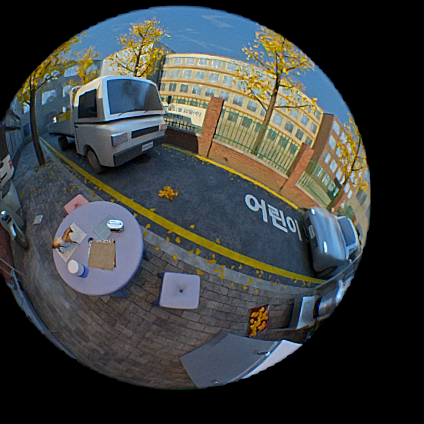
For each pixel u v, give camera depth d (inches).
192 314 31.21
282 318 20.97
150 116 76.13
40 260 25.08
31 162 79.31
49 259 28.90
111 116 48.69
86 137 59.56
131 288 35.73
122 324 22.95
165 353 15.47
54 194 57.13
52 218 44.84
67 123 59.58
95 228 25.25
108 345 12.15
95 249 21.51
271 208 88.04
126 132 60.20
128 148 68.57
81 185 69.42
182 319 29.27
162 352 15.76
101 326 18.81
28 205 40.62
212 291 39.34
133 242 25.44
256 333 19.27
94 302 26.03
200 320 29.17
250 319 26.54
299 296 23.42
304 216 68.61
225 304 34.60
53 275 24.77
